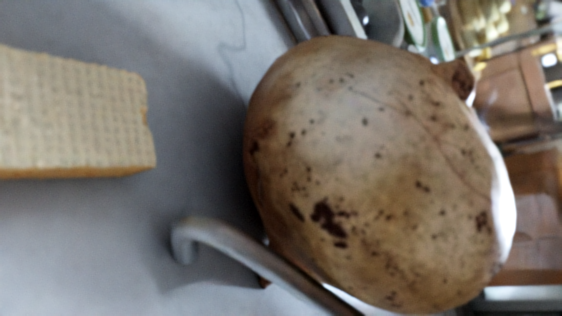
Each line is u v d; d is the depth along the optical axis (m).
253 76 0.191
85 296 0.110
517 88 3.762
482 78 3.817
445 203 0.107
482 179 0.112
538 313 0.345
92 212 0.117
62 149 0.099
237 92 0.179
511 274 2.647
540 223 2.826
